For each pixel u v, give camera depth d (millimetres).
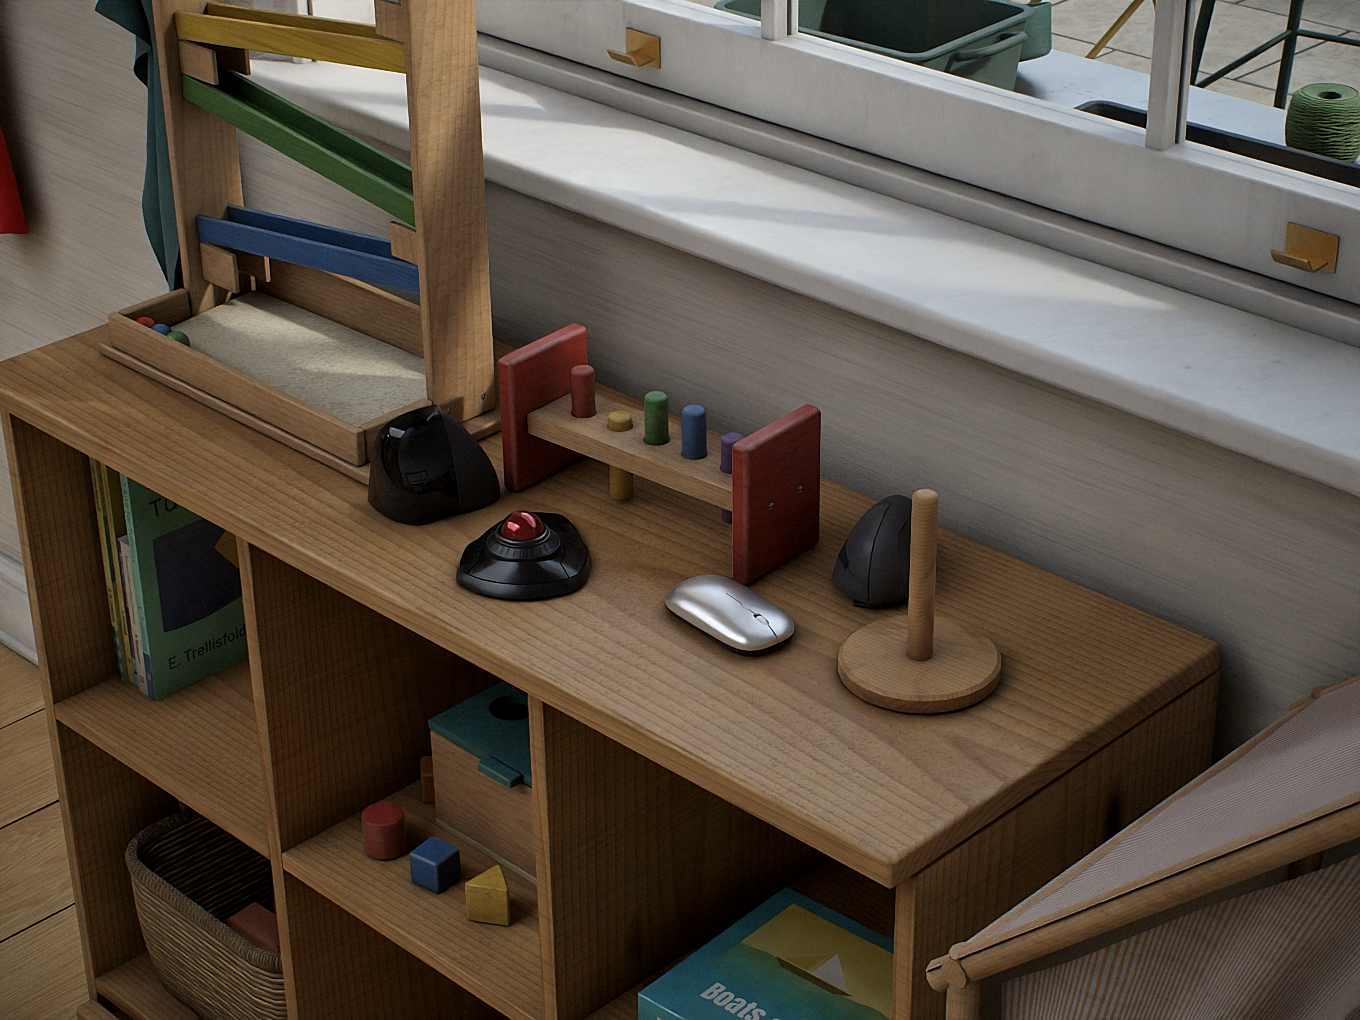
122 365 2388
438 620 1972
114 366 2386
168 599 2530
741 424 2269
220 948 2533
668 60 2364
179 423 2279
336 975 2441
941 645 1898
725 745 1812
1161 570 1982
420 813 2384
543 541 2008
